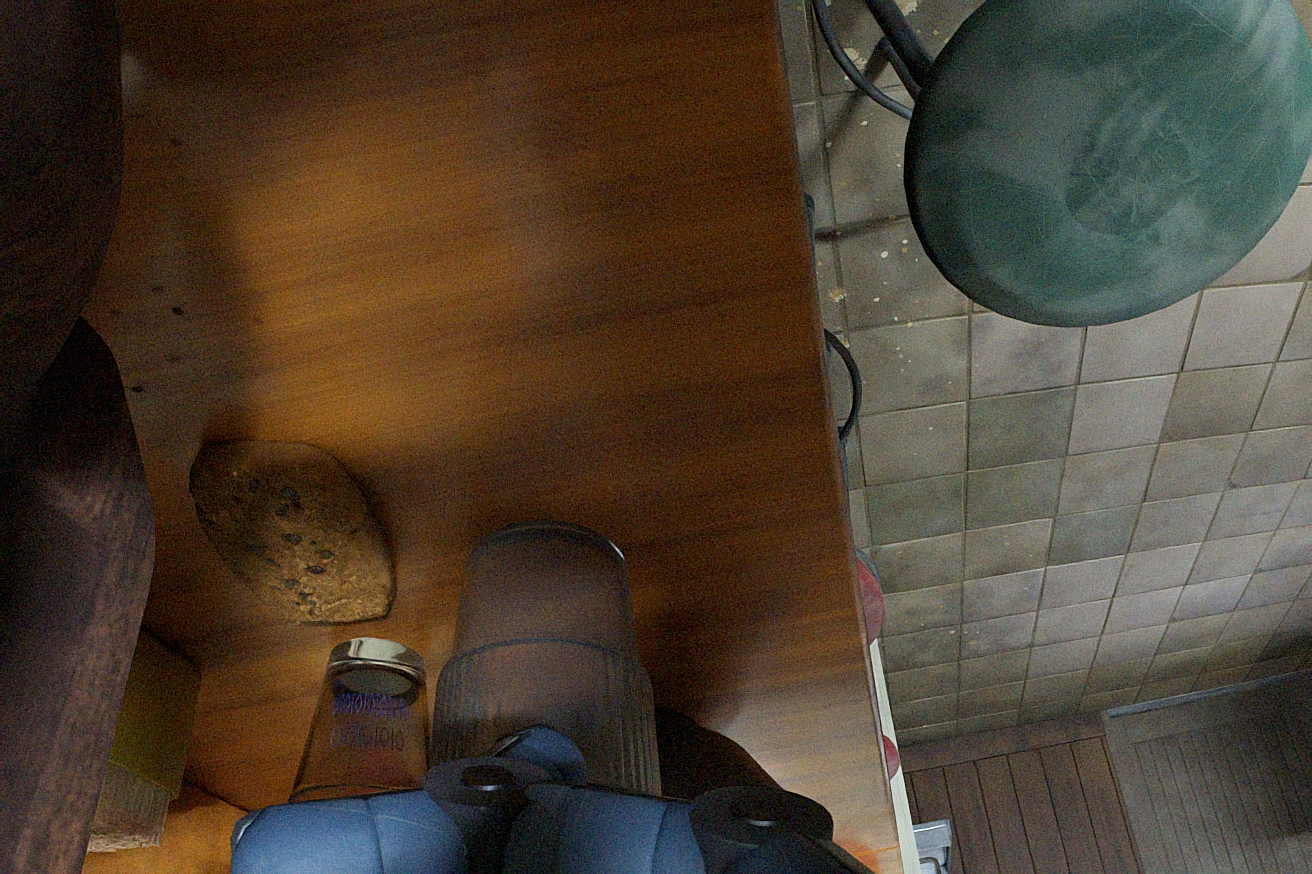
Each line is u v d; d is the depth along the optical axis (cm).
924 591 210.8
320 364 19.4
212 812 37.2
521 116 15.6
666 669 35.5
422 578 27.4
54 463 11.3
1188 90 49.5
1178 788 290.2
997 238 57.8
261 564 23.1
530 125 15.8
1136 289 63.7
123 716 24.6
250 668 29.6
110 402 12.3
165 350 18.0
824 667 37.9
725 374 22.8
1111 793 282.8
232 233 16.1
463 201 16.9
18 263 8.5
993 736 291.8
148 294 16.8
